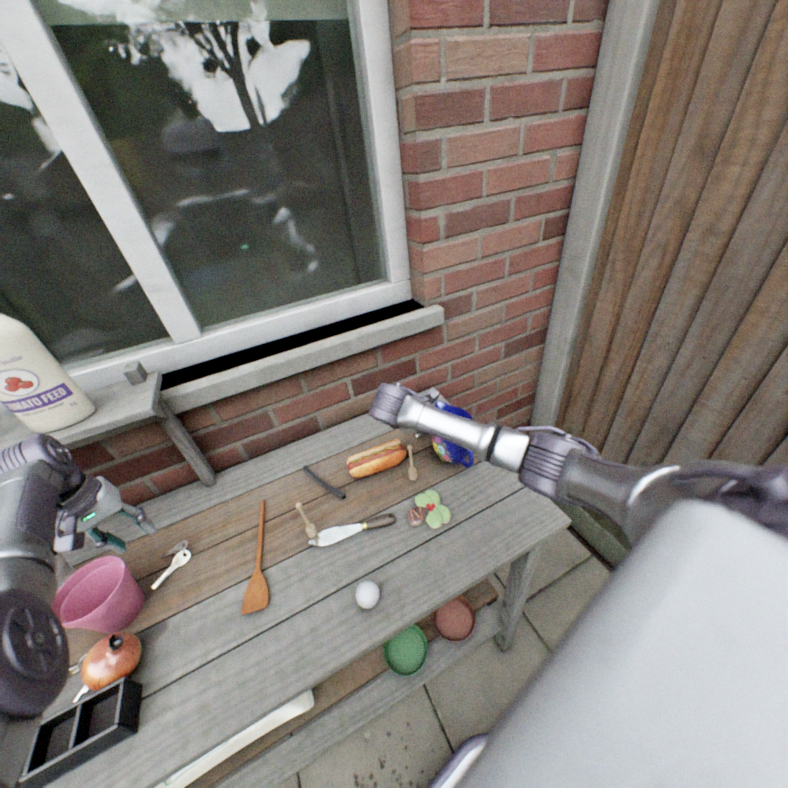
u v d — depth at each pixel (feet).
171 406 2.413
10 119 4.489
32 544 1.129
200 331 2.628
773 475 0.600
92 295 5.799
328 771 3.356
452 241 2.869
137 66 4.739
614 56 2.505
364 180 5.649
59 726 1.628
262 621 1.969
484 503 2.424
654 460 3.501
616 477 1.087
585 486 1.236
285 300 7.288
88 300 5.810
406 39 2.077
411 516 2.370
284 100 5.616
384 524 2.332
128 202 2.045
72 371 2.406
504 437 1.730
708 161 2.340
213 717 1.653
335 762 3.399
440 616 3.662
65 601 1.919
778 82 1.949
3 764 0.679
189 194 5.689
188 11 2.000
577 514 4.852
